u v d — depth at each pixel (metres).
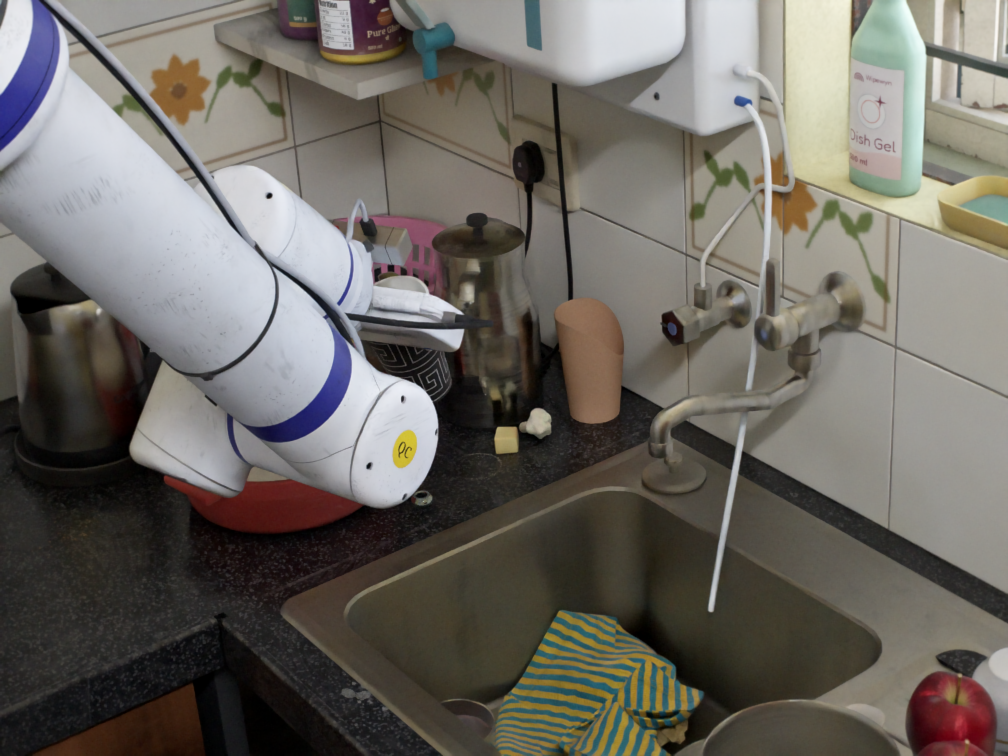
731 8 1.705
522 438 2.047
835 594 1.737
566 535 1.933
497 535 1.876
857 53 1.691
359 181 2.414
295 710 1.676
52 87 1.047
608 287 2.097
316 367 1.319
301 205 1.495
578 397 2.053
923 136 1.846
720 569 1.836
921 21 1.798
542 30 1.645
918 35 1.664
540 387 2.091
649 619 1.974
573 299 2.066
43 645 1.752
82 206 1.113
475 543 1.863
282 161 2.333
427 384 1.801
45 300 1.969
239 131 2.281
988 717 1.449
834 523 1.850
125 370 2.007
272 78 2.283
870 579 1.754
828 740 1.475
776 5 1.723
